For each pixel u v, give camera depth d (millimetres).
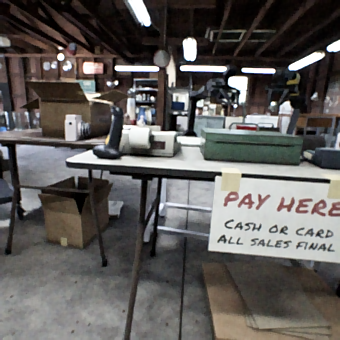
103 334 923
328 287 1132
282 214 605
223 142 722
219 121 6586
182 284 1225
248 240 633
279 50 6333
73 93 1146
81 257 1410
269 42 5318
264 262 1293
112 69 7089
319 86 5851
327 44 5616
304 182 579
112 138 679
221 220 629
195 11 5305
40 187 1305
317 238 609
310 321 921
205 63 6823
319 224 600
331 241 607
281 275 1189
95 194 1501
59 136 1250
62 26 6148
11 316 984
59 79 7345
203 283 1234
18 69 7524
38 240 1570
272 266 1260
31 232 1668
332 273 1353
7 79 7559
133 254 1466
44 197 1428
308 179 578
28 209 2048
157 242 1617
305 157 821
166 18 3424
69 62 7260
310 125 3420
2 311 1006
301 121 3524
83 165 641
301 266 1408
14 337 894
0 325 941
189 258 1449
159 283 1221
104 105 1414
